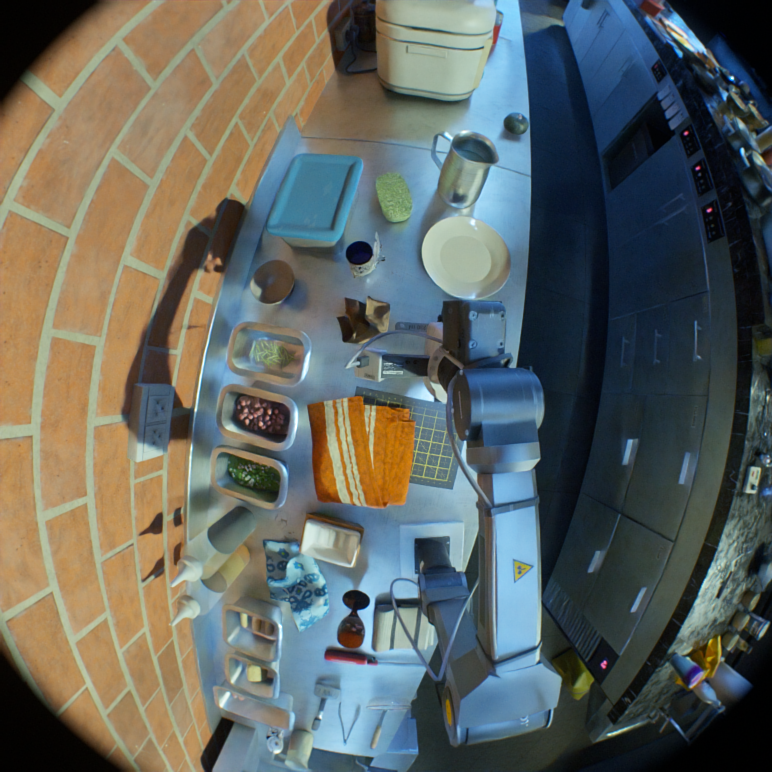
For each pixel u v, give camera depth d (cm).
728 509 48.7
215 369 51.5
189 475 46.3
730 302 60.3
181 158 28.1
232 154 38.1
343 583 53.2
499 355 21.7
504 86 58.1
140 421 31.5
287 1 27.4
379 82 58.0
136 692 23.3
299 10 31.6
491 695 11.7
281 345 54.7
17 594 10.8
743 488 47.9
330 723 50.8
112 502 27.9
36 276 14.6
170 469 41.8
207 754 37.6
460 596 34.3
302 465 54.2
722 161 51.5
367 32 54.5
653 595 65.3
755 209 46.9
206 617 50.9
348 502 50.0
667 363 91.1
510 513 16.3
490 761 130.0
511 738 131.9
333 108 57.6
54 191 13.5
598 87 126.3
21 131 7.6
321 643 52.4
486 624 14.2
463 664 14.8
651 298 103.1
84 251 19.4
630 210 116.1
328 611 51.6
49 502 17.8
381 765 51.3
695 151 64.7
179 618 29.9
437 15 32.3
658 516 78.2
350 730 50.0
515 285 55.5
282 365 50.9
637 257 112.9
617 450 113.1
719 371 64.5
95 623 20.6
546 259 147.2
